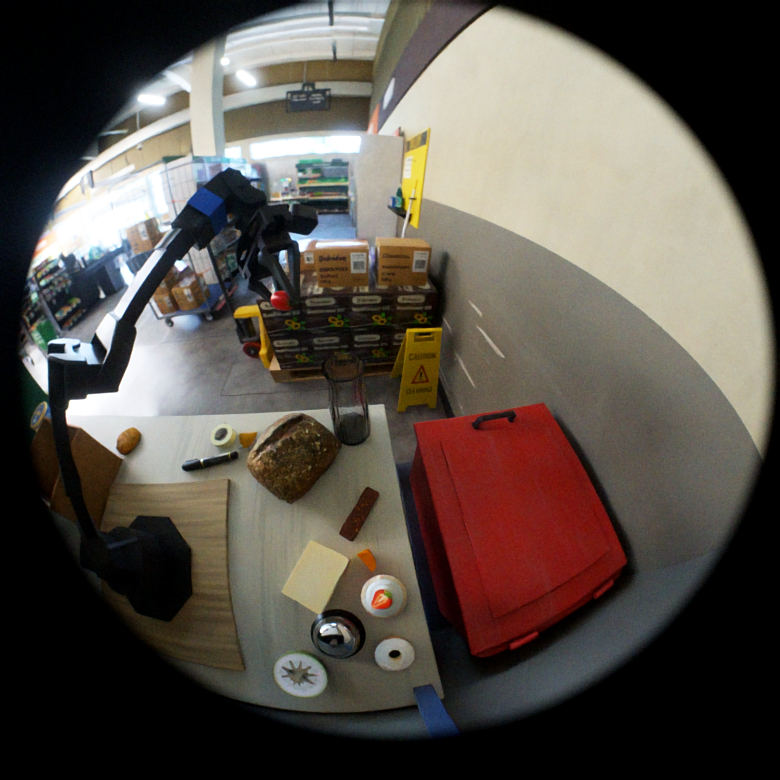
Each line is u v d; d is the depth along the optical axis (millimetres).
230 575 244
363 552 297
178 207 1747
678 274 243
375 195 2288
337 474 409
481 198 873
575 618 244
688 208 176
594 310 468
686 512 204
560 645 180
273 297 278
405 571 295
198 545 258
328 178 6936
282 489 325
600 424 465
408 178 1884
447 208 1225
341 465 423
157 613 134
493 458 474
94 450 243
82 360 105
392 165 2063
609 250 391
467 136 843
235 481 366
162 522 257
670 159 161
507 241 769
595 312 466
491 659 221
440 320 1546
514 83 438
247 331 1636
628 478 367
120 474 297
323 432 406
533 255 653
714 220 132
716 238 142
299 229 321
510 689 117
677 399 271
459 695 136
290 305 278
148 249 1384
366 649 197
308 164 6137
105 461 268
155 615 129
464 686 157
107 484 257
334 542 320
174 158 1459
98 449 255
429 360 1369
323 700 118
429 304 1374
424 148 1374
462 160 948
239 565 261
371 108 4845
